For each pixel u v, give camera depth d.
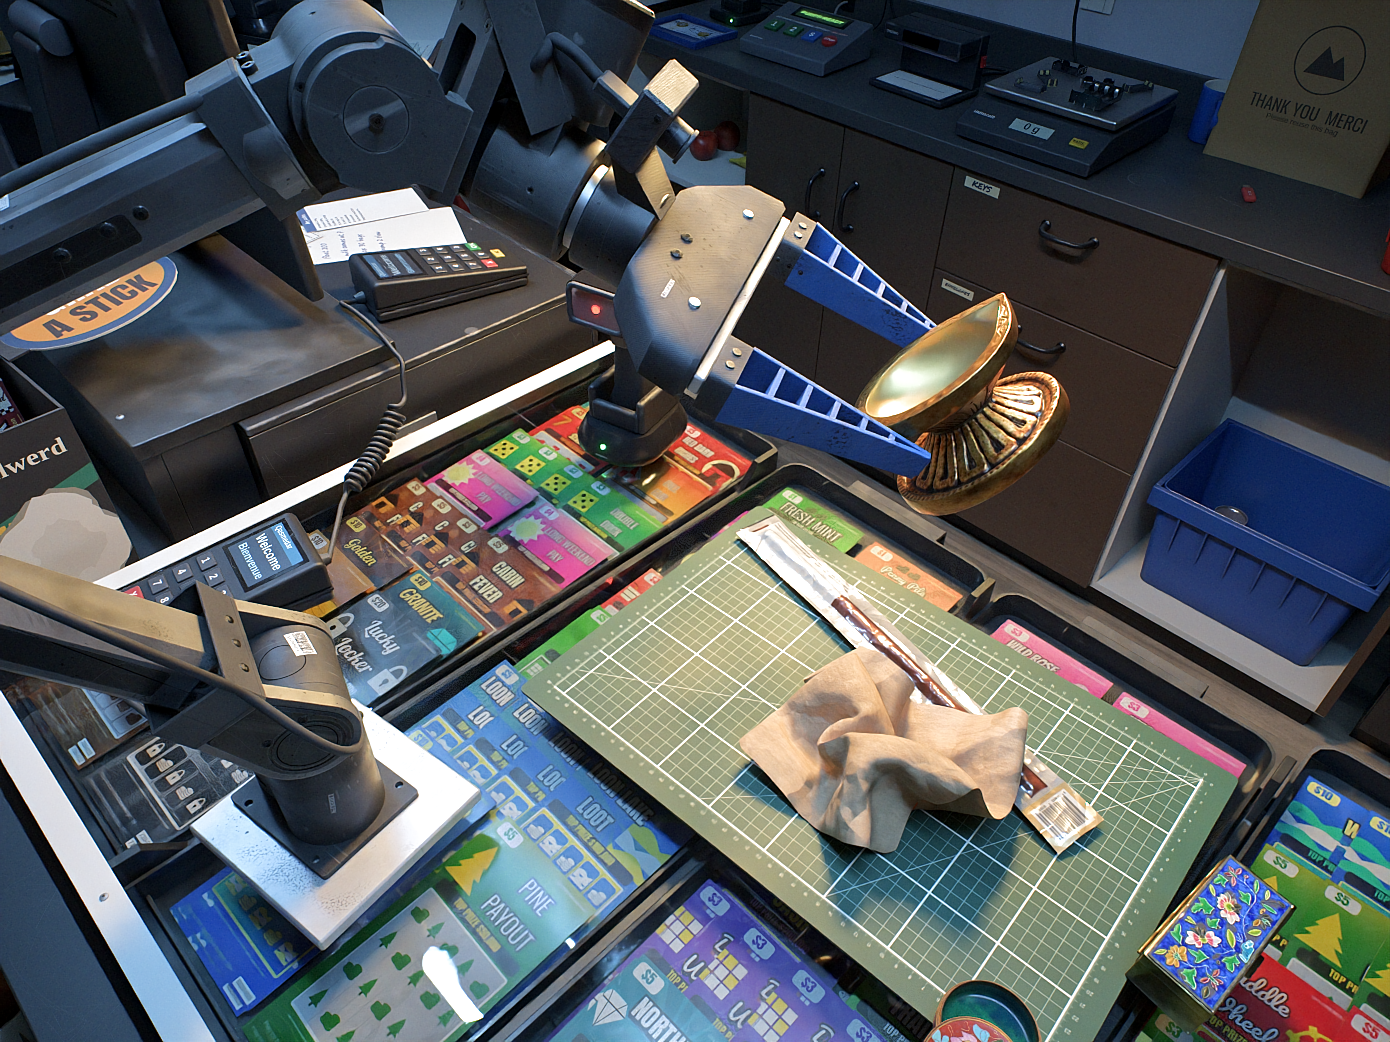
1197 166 1.836
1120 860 0.687
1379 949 0.685
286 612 0.618
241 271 1.111
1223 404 2.188
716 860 0.722
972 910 0.657
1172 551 2.077
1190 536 2.025
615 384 0.990
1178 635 2.086
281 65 0.392
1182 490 2.131
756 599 0.861
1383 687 1.966
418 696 0.822
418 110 0.404
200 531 0.970
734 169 2.589
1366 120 1.689
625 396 0.988
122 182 0.385
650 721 0.763
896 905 0.659
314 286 1.006
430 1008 0.649
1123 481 1.987
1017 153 1.844
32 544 0.854
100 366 0.967
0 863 0.726
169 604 0.582
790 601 0.860
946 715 0.756
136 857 0.687
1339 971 0.677
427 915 0.691
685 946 0.676
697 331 0.433
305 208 1.269
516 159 0.445
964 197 1.947
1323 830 0.754
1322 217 1.684
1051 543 2.188
